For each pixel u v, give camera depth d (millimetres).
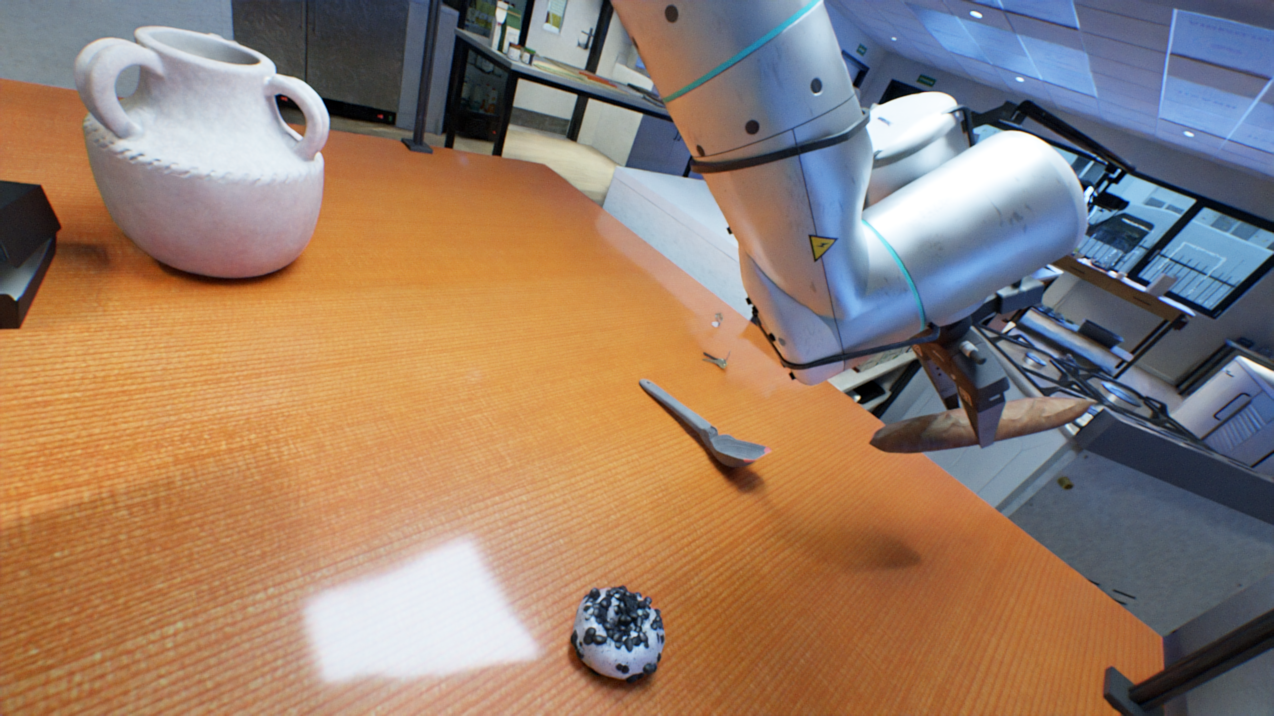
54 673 313
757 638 509
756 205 314
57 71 1653
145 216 555
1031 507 1072
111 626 340
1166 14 3198
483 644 414
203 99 543
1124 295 5688
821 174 295
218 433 479
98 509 393
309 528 439
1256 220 6313
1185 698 1686
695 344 985
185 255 591
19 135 746
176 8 1736
